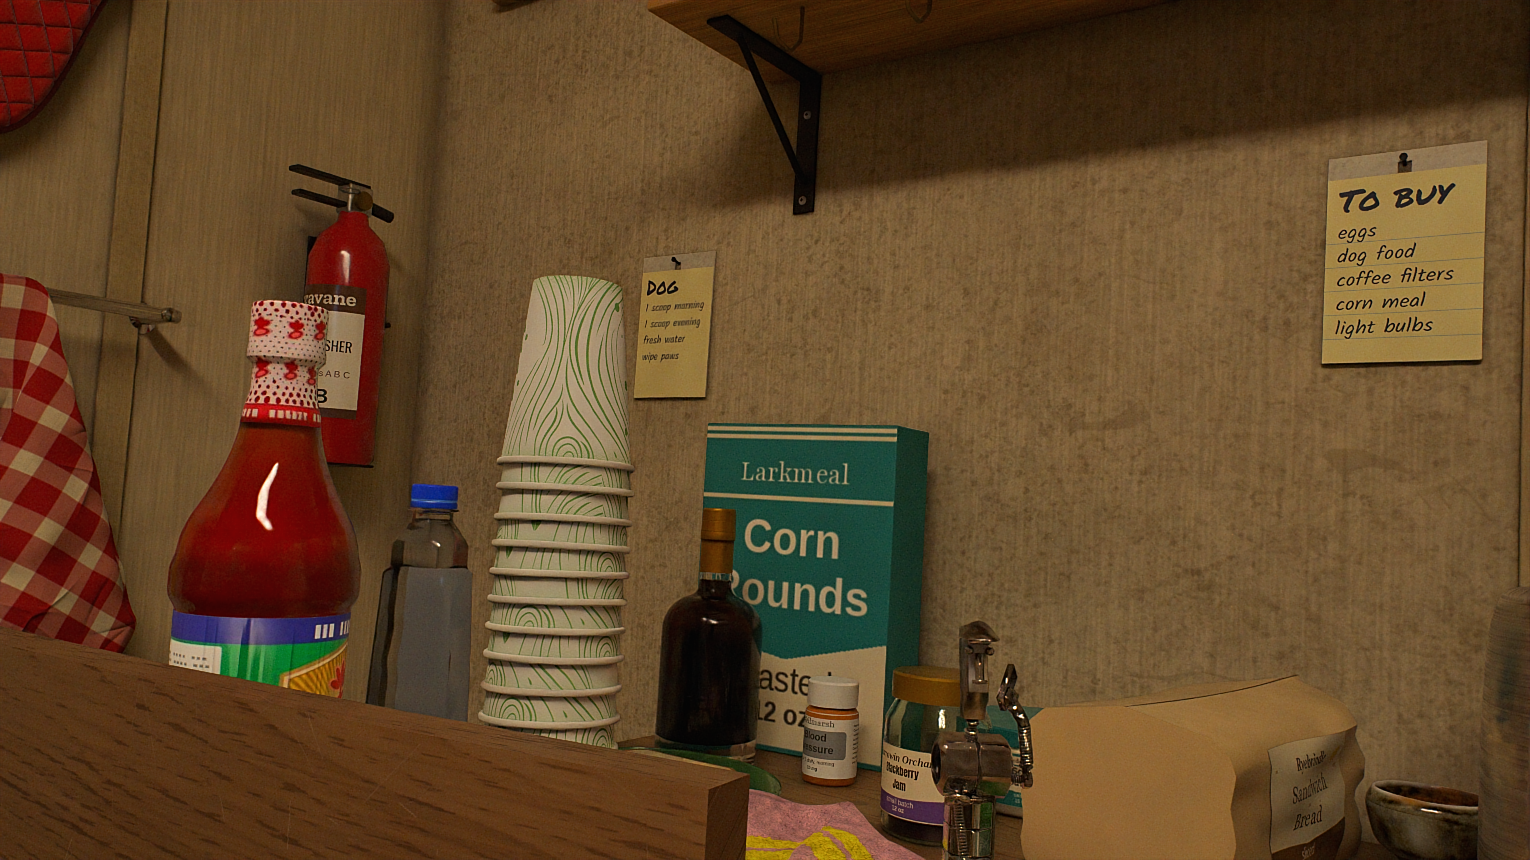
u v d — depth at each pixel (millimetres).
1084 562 960
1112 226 972
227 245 1276
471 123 1466
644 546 1239
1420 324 832
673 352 1234
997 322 1024
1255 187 909
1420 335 831
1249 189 911
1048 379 992
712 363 1207
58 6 1098
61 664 361
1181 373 928
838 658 961
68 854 347
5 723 378
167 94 1222
